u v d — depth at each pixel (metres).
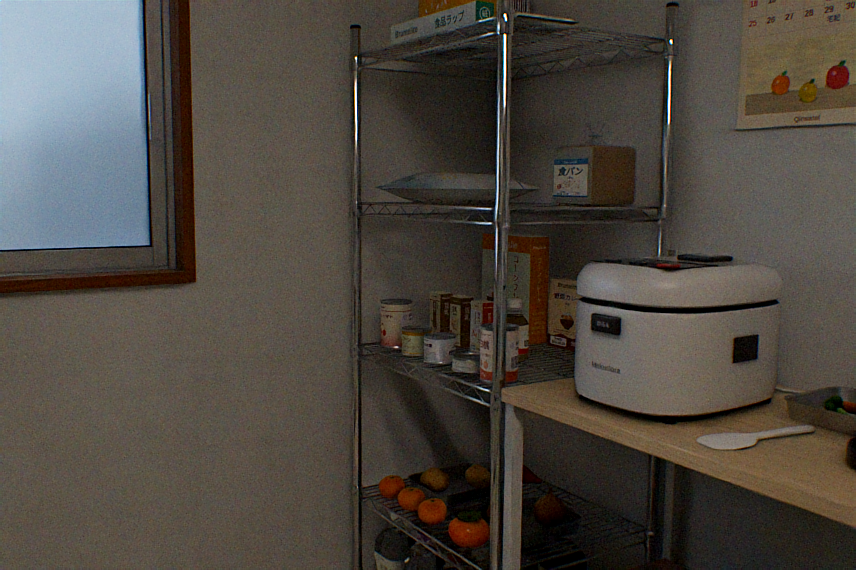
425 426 2.318
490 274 2.224
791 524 1.623
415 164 2.212
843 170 1.492
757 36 1.618
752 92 1.634
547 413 1.459
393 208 2.192
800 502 1.049
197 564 2.012
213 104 1.915
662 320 1.307
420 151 2.216
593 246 2.046
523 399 1.514
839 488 1.048
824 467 1.128
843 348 1.512
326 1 2.033
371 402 2.219
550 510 1.878
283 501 2.114
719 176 1.720
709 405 1.337
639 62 1.885
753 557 1.702
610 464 2.039
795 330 1.592
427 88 2.207
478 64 2.158
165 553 1.967
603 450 2.057
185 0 1.849
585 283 1.415
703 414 1.355
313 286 2.095
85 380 1.832
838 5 1.475
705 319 1.311
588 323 1.413
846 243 1.495
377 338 2.208
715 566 1.785
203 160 1.917
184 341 1.938
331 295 2.124
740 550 1.728
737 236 1.691
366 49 2.102
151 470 1.929
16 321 1.746
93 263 1.889
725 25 1.685
